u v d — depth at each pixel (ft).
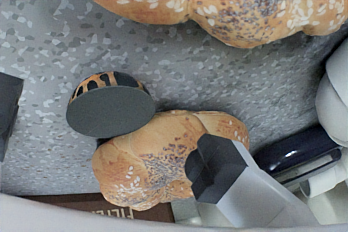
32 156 0.449
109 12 0.245
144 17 0.165
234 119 0.421
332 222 1.583
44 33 0.244
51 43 0.258
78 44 0.269
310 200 1.641
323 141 0.584
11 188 0.559
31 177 0.526
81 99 0.262
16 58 0.260
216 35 0.198
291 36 0.329
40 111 0.348
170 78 0.355
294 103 0.500
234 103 0.447
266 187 0.251
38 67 0.281
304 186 0.969
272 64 0.375
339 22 0.179
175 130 0.361
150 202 0.500
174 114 0.381
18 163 0.460
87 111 0.281
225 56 0.340
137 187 0.396
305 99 0.497
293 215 0.215
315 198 1.661
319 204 1.641
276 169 0.618
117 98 0.274
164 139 0.358
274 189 0.246
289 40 0.335
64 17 0.236
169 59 0.323
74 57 0.283
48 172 0.520
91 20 0.248
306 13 0.167
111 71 0.280
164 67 0.333
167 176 0.401
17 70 0.274
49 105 0.342
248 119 0.511
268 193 0.250
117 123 0.315
